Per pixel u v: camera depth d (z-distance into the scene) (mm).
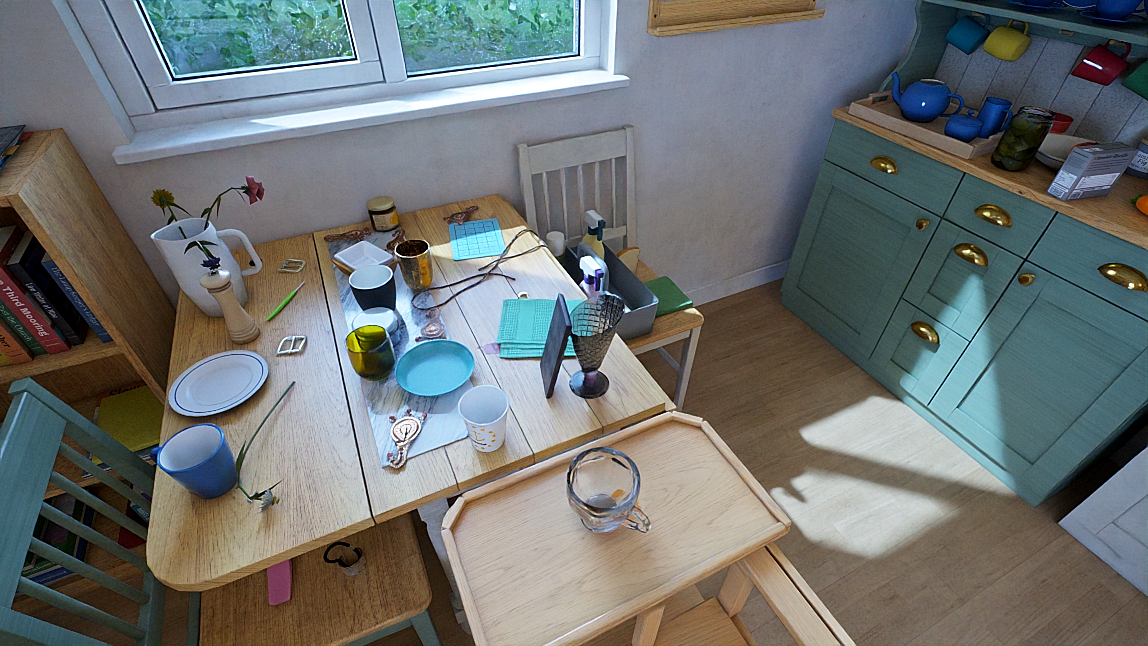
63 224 960
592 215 1552
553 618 685
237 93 1255
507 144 1528
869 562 1490
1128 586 1440
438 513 943
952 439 1800
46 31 988
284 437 898
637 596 696
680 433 911
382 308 1066
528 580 721
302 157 1311
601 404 957
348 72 1330
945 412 1767
